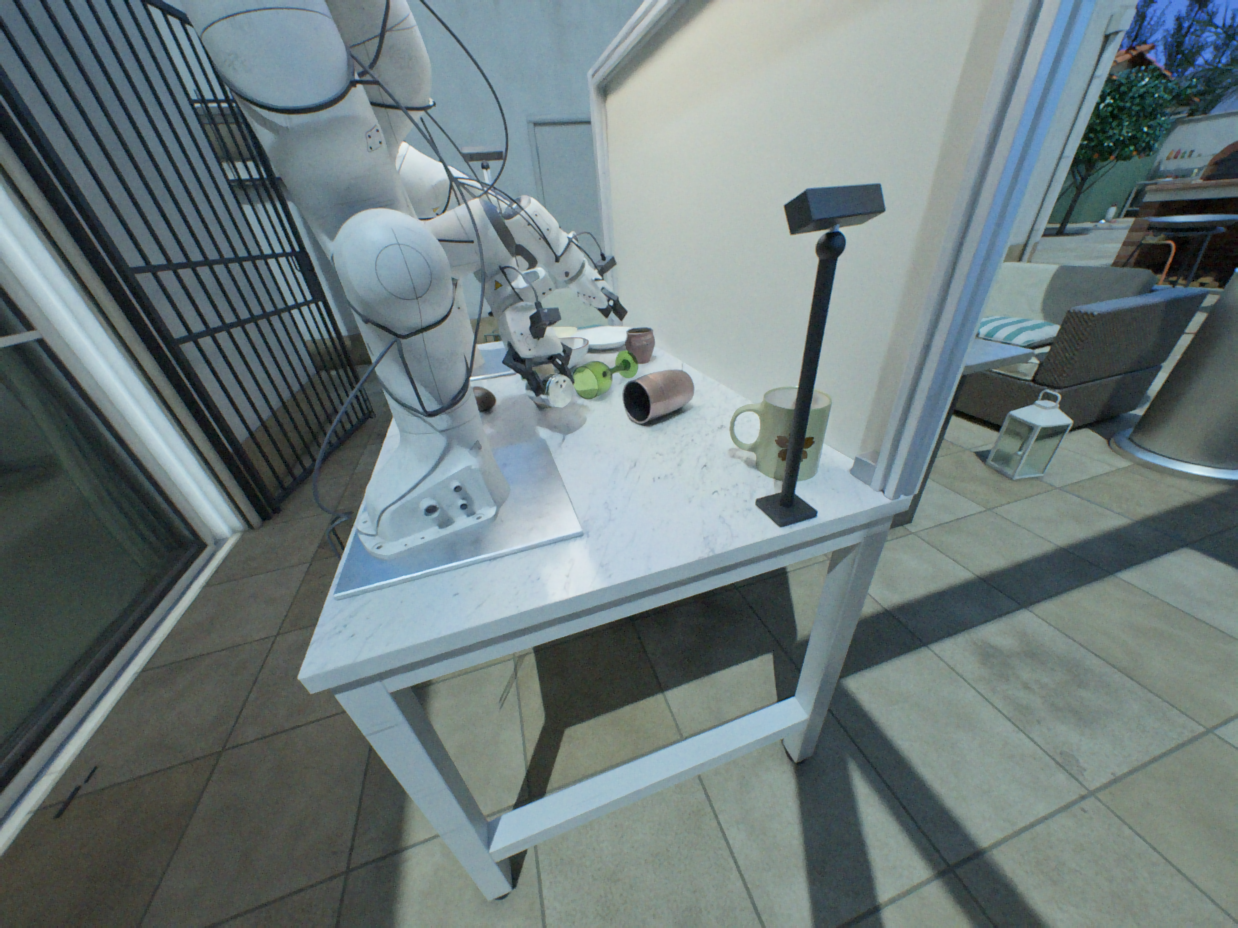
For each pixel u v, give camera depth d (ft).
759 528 1.850
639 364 4.052
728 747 2.810
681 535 1.850
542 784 3.355
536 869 2.919
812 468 2.118
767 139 2.350
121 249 5.633
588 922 2.681
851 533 2.024
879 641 4.202
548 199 14.607
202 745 3.841
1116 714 3.483
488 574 1.734
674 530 1.883
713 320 3.320
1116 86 28.104
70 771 3.743
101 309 5.054
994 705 3.609
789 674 3.978
